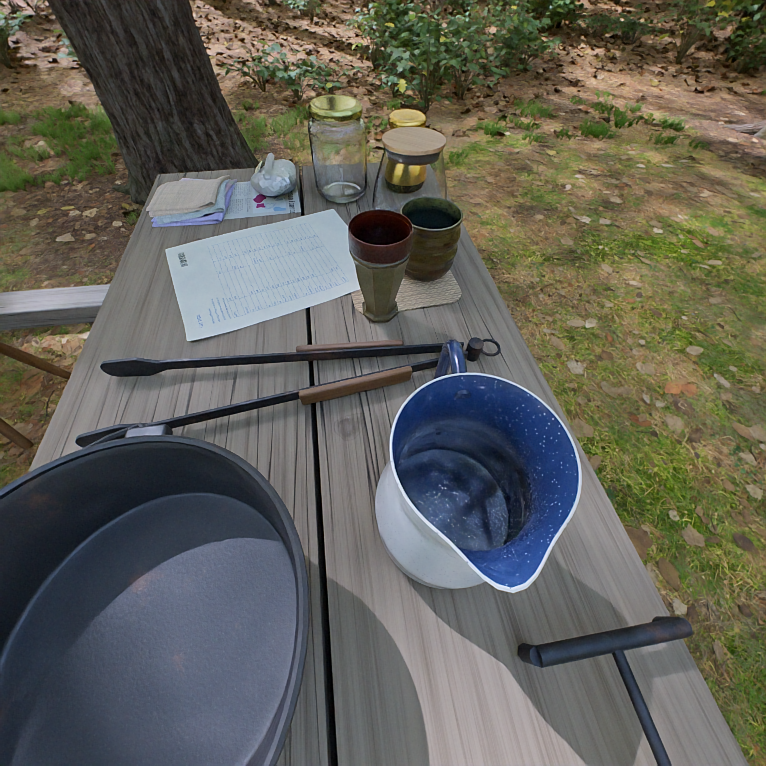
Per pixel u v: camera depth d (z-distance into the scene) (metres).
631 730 0.231
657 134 2.694
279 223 0.566
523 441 0.220
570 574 0.283
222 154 1.764
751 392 1.346
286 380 0.388
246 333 0.427
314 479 0.325
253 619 0.229
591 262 1.802
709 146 2.693
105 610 0.230
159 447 0.227
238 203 0.599
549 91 3.308
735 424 1.260
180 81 1.505
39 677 0.210
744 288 1.711
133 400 0.368
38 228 1.861
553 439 0.195
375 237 0.394
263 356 0.381
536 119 2.907
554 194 2.202
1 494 0.201
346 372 0.396
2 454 1.130
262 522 0.264
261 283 0.478
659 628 0.235
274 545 0.255
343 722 0.230
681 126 2.883
